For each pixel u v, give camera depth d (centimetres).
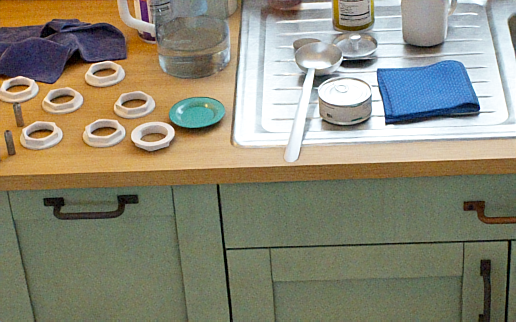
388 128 218.2
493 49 236.8
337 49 234.2
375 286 228.9
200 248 224.5
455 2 241.9
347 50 237.6
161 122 221.5
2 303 232.6
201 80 233.8
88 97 231.7
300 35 244.8
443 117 220.8
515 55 234.0
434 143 214.4
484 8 248.5
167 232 223.7
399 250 223.5
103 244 225.5
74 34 243.3
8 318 234.5
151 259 227.0
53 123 223.3
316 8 252.3
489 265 224.4
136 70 237.8
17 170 215.6
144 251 226.1
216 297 230.4
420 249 223.3
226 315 232.6
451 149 212.8
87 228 223.7
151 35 243.9
